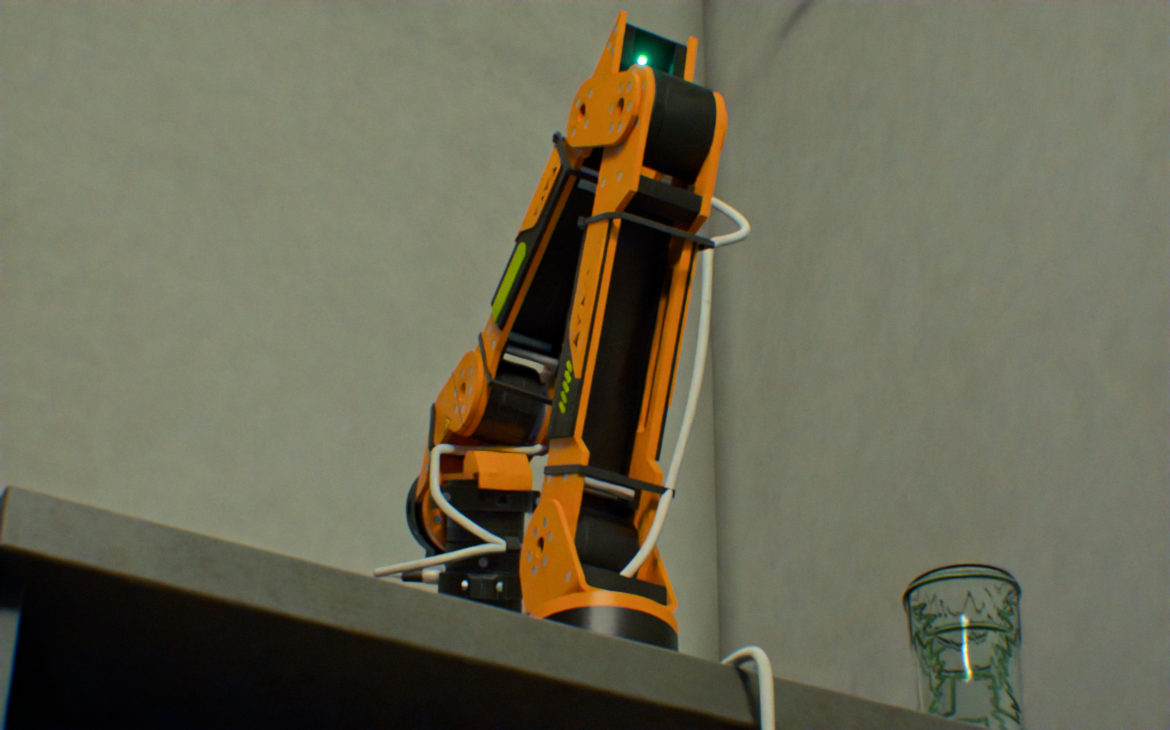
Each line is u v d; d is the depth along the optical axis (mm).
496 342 1466
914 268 1697
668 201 1329
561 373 1341
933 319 1654
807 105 1934
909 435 1648
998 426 1539
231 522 1681
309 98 1904
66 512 933
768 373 1887
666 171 1357
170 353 1721
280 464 1726
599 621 1228
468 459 1478
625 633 1226
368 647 987
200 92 1849
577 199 1455
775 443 1846
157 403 1695
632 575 1268
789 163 1941
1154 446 1370
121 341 1704
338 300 1824
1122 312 1433
